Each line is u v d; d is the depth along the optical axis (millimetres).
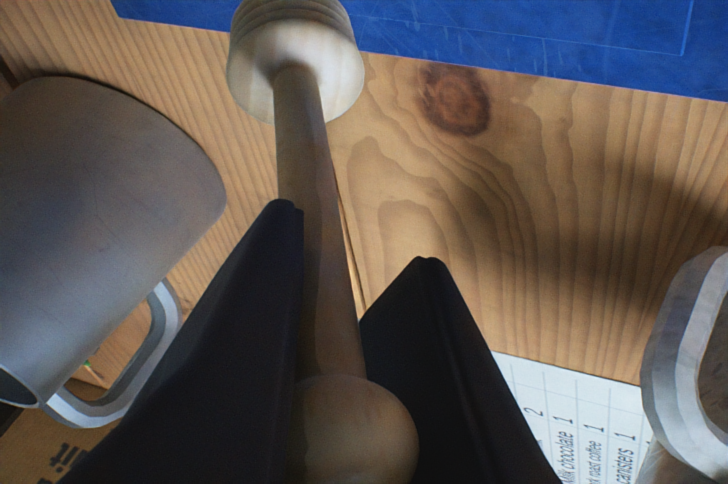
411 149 248
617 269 259
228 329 57
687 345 167
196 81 262
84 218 260
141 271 279
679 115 197
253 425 51
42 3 258
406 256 302
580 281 272
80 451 623
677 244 237
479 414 64
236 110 266
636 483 203
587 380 327
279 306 62
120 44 261
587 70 180
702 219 224
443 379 68
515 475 59
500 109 219
